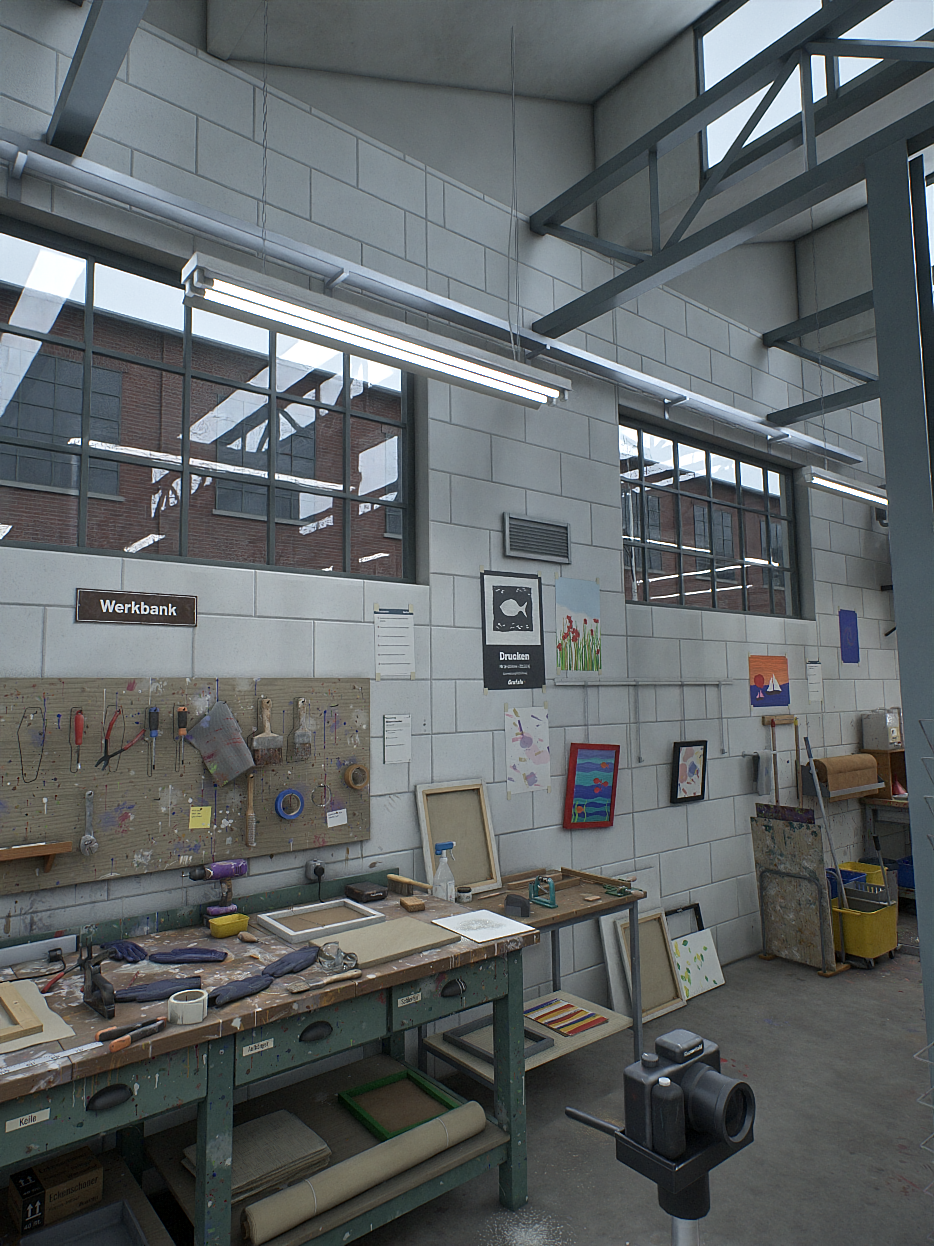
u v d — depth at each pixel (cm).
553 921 312.1
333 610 330.2
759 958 492.9
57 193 276.1
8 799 247.5
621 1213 255.3
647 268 360.8
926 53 273.1
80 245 290.3
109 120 289.9
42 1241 208.8
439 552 368.4
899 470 267.2
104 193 279.7
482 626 380.8
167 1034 190.3
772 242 595.8
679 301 510.9
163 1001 210.9
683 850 463.4
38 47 276.7
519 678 393.0
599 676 430.7
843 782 551.8
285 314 252.6
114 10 217.5
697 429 511.7
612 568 445.7
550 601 412.0
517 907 313.1
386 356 284.2
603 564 441.1
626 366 469.9
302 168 339.9
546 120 444.3
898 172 273.0
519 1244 241.8
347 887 313.9
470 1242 243.0
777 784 523.5
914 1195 263.2
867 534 653.0
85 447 285.9
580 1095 329.3
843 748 595.2
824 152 409.0
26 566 259.5
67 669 264.4
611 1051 368.8
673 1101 74.8
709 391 523.8
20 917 249.9
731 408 511.1
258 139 327.8
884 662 651.6
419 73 378.4
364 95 365.1
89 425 287.4
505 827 378.9
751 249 575.3
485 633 381.6
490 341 401.5
